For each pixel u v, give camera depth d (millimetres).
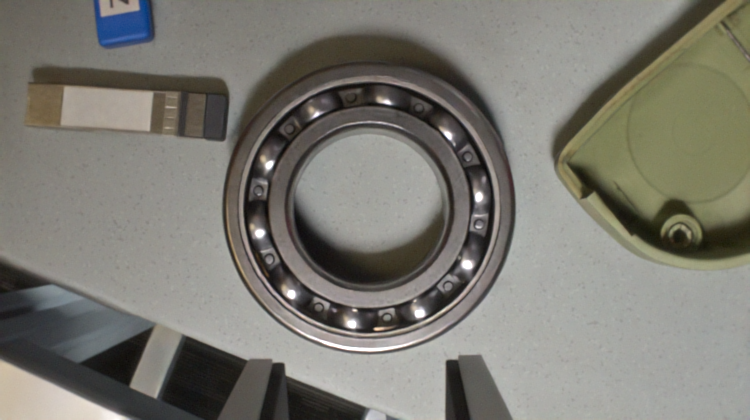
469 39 274
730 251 260
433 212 273
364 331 259
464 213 254
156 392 1026
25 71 270
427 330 253
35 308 509
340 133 255
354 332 254
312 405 1169
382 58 273
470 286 255
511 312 273
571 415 273
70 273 270
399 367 272
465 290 255
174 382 1164
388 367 272
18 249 270
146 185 271
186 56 271
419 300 256
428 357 272
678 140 272
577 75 274
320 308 260
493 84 274
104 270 270
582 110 274
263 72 272
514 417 273
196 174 271
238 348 271
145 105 262
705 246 271
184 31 271
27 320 454
